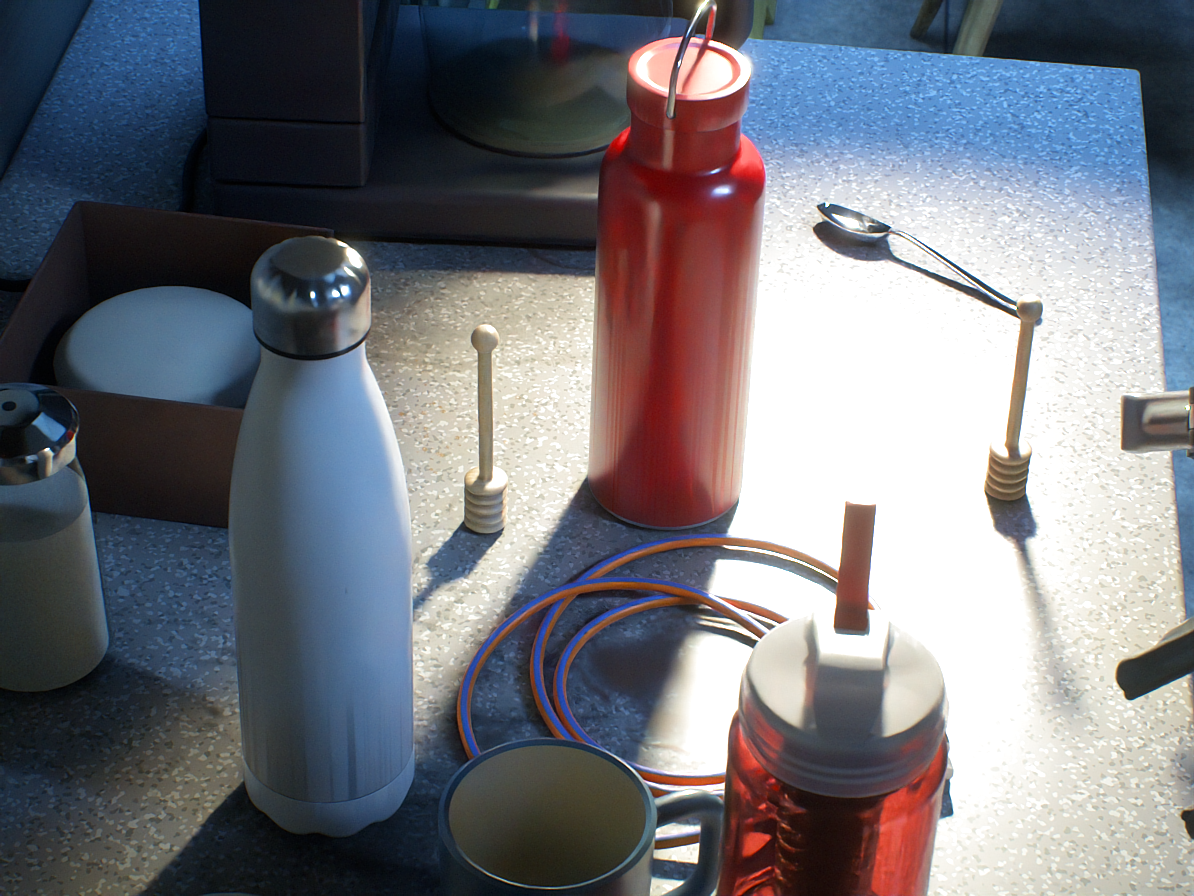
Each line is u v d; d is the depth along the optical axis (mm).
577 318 1445
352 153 1453
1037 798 1186
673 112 1182
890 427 1382
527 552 1300
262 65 1422
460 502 1327
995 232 1519
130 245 1399
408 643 1114
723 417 1281
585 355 1420
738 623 1259
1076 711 1228
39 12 1587
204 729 1203
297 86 1429
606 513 1324
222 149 1454
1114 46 3486
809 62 1653
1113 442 1378
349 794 1131
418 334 1430
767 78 1637
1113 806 1184
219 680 1227
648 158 1209
